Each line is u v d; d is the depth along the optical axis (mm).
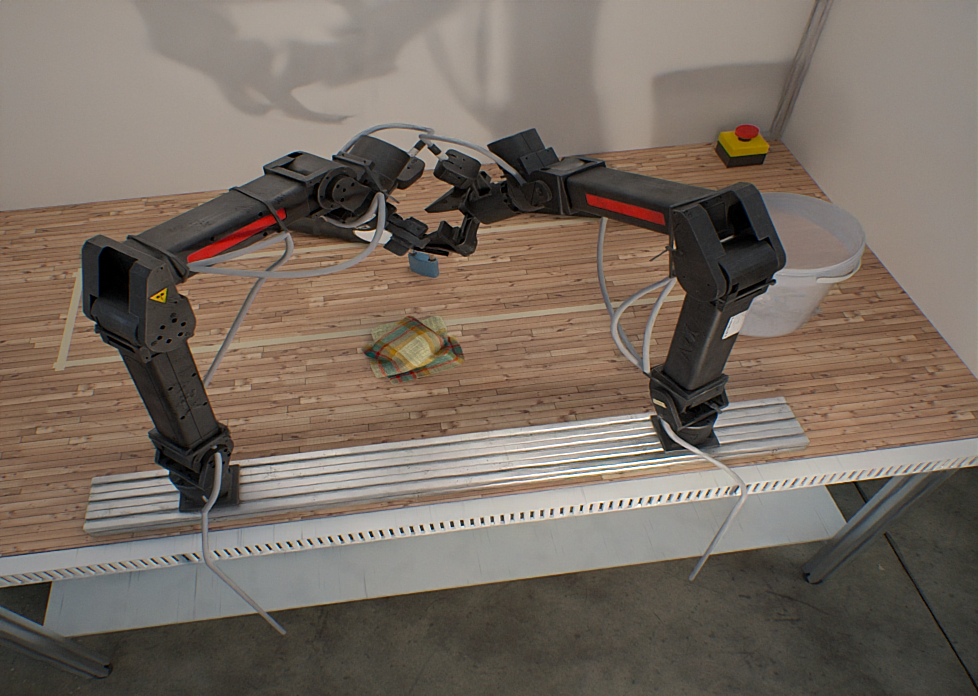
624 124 1539
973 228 1112
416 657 1664
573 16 1323
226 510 1020
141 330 740
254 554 1050
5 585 1031
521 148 978
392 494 1035
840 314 1263
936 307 1223
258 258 1405
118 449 1127
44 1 1188
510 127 1509
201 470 949
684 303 854
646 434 1081
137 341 753
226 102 1381
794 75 1467
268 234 823
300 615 1736
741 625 1689
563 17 1323
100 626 1510
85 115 1367
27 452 1129
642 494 1051
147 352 775
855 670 1617
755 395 1156
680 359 926
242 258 1406
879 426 1111
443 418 1146
